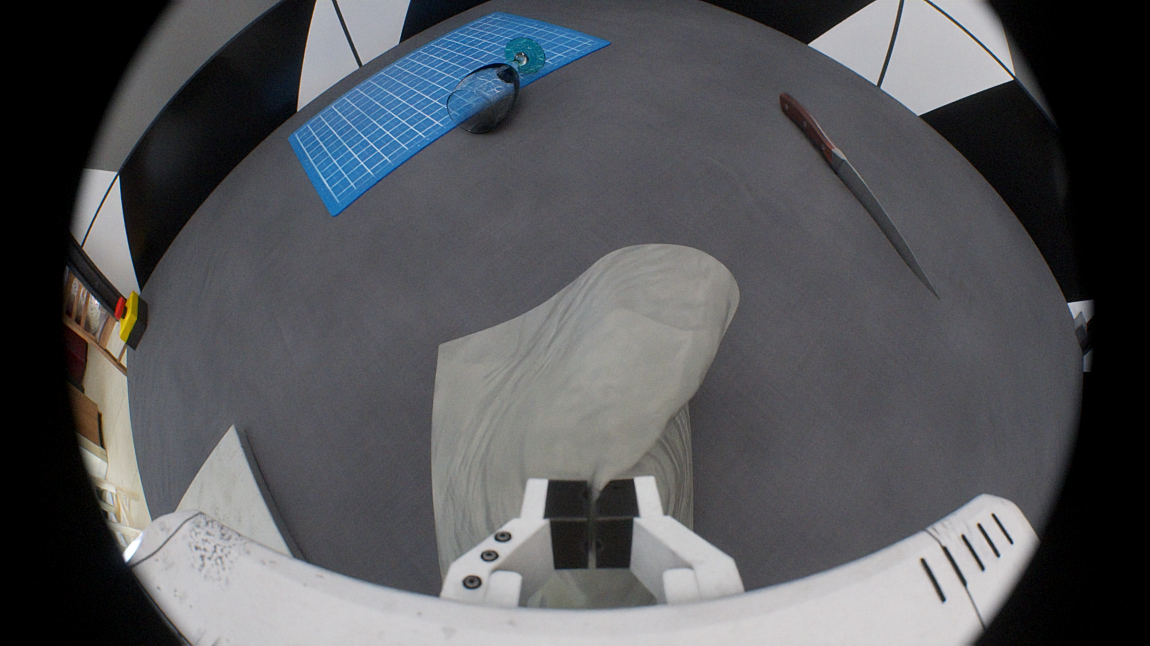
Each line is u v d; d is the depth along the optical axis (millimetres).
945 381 258
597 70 481
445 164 416
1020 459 192
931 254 318
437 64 535
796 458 254
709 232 346
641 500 86
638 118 425
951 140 402
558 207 371
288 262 380
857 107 436
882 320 293
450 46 565
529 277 339
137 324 352
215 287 382
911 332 284
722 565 62
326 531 250
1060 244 233
